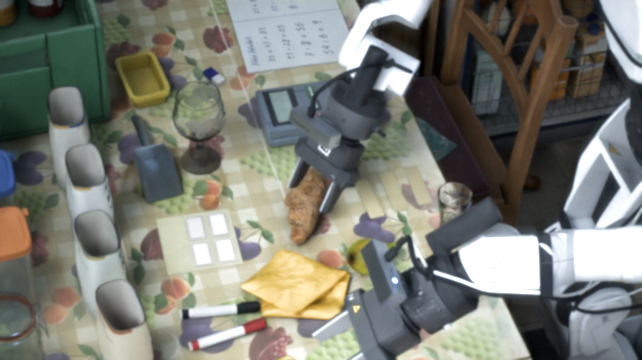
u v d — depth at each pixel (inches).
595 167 91.65
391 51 88.34
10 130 95.79
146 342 79.48
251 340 85.20
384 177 95.23
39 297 86.93
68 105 93.02
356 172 90.83
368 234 91.60
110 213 87.89
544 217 133.96
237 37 104.83
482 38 112.76
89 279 83.01
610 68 142.47
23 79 93.08
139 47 103.93
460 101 117.98
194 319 86.19
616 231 68.07
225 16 106.75
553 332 103.68
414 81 118.23
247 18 106.44
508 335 86.07
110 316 82.44
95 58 93.77
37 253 89.47
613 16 79.75
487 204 68.96
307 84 98.90
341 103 88.83
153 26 105.68
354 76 87.45
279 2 107.92
